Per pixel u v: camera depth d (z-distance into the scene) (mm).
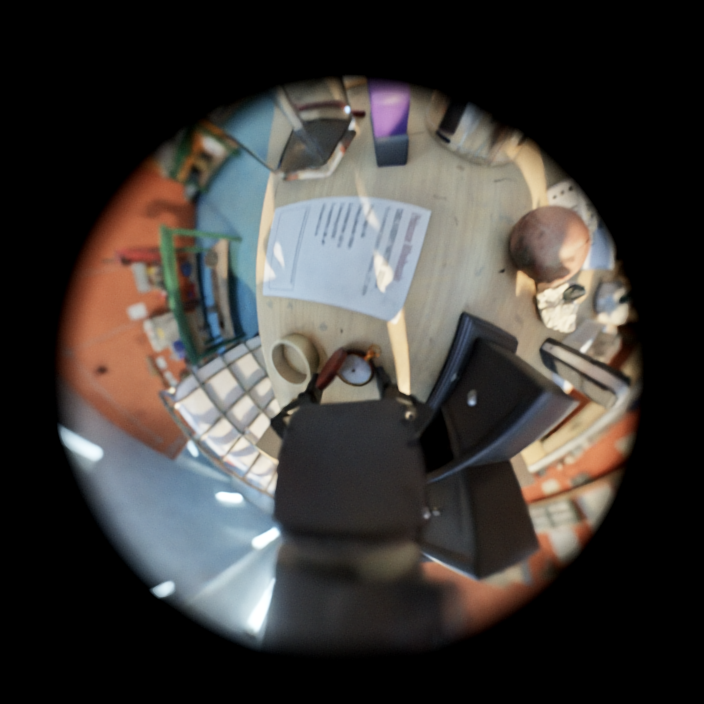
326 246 100
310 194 56
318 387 129
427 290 102
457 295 91
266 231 92
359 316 142
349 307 137
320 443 69
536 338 54
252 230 580
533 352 63
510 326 73
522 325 62
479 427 69
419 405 107
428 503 84
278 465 57
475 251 54
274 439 174
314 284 130
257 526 1212
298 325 170
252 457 508
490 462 56
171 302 315
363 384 179
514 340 68
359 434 73
